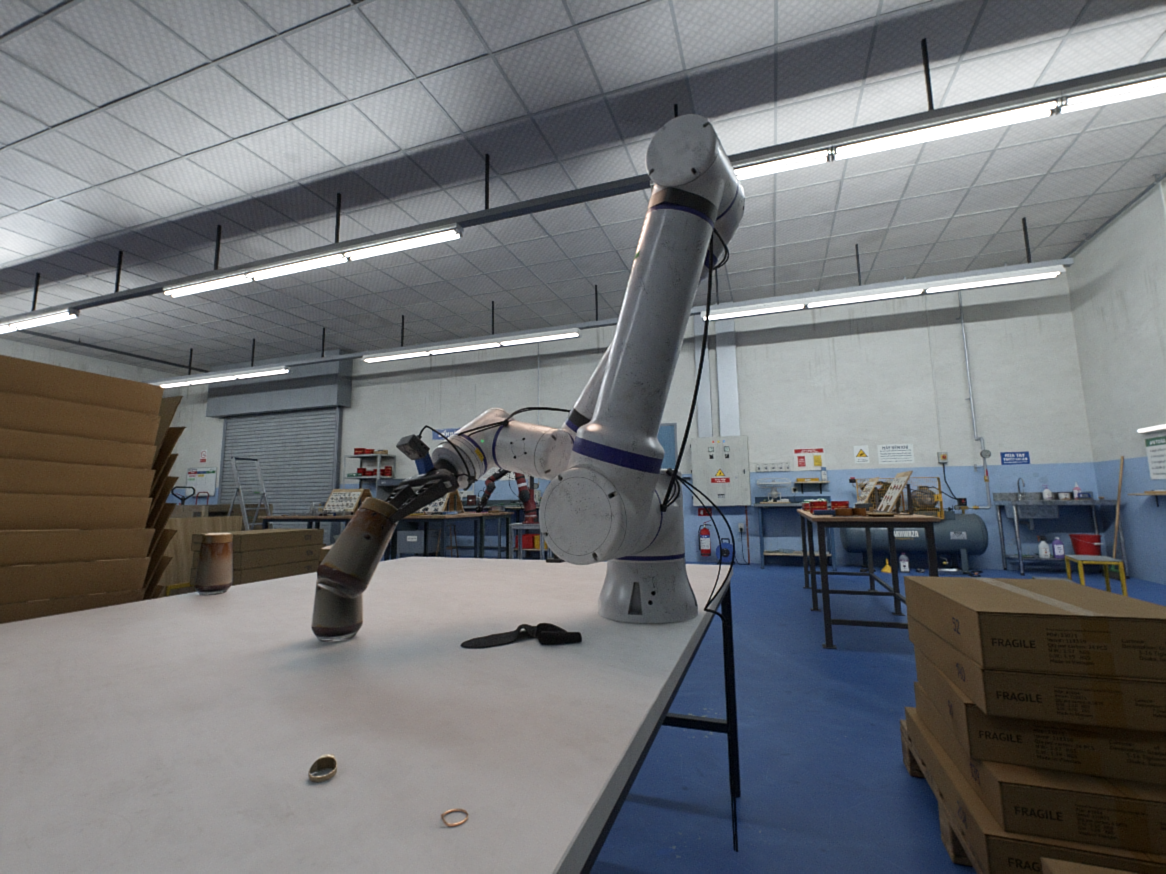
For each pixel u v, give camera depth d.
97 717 0.569
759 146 4.502
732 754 0.972
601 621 0.985
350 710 0.579
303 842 0.354
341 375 10.219
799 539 7.379
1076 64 3.694
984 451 6.434
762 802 1.623
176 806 0.399
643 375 0.859
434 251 6.314
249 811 0.391
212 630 0.956
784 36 3.431
